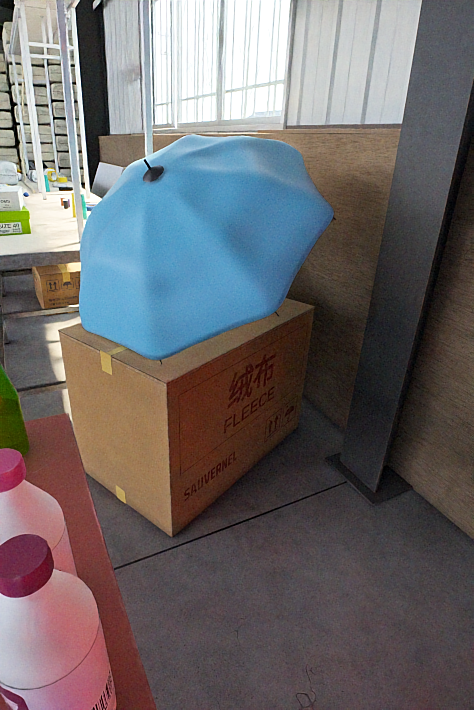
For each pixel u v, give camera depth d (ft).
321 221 3.729
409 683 3.204
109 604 1.469
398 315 4.231
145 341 3.676
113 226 3.795
